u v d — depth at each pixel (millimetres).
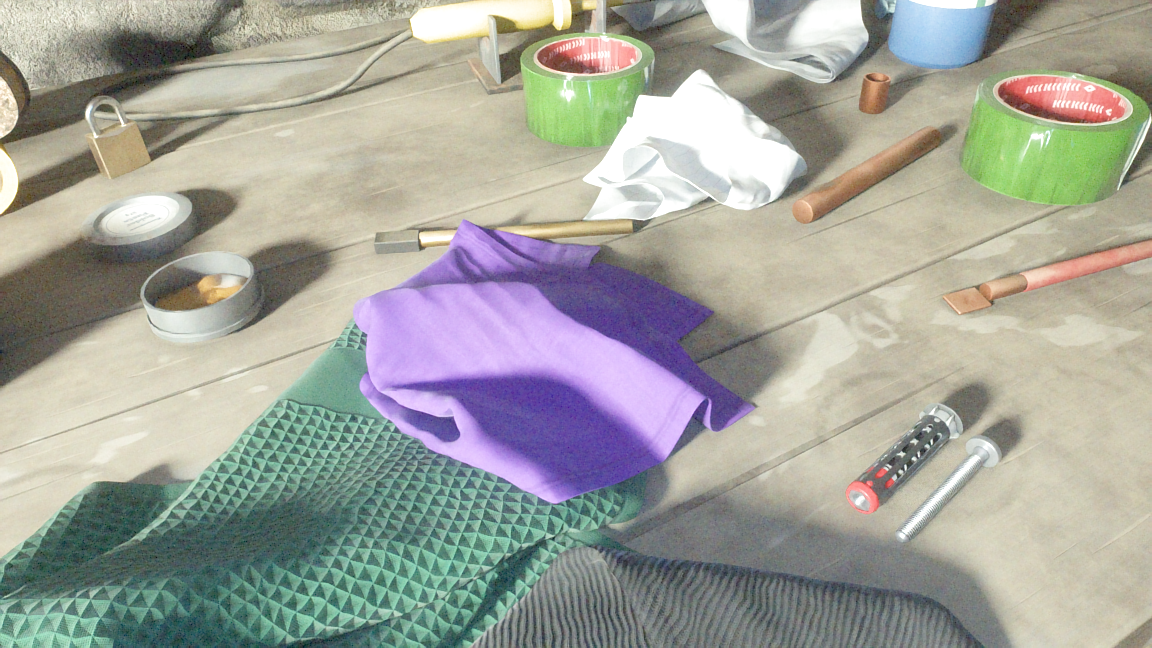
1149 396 353
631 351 336
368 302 358
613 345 339
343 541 264
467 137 573
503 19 622
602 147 555
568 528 286
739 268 437
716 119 497
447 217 487
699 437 340
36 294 434
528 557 292
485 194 508
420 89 643
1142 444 331
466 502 287
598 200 490
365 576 254
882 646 250
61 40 666
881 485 302
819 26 688
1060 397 354
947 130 563
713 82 518
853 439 337
